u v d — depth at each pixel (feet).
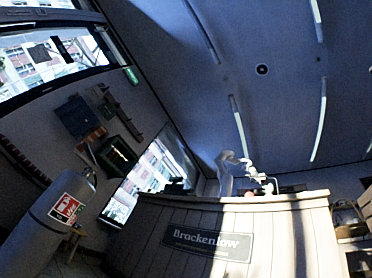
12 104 1.699
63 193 1.242
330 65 2.907
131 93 5.598
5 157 1.100
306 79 3.876
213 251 1.893
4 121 1.526
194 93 6.447
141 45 5.122
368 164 4.157
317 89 3.900
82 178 1.534
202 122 7.616
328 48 2.501
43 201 1.044
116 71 4.872
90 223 3.057
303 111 4.930
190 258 1.939
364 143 3.954
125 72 5.254
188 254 2.033
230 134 7.589
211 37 4.166
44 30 2.041
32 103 2.147
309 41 2.732
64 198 1.222
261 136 6.936
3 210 0.879
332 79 3.232
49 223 0.945
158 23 4.134
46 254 0.761
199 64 5.254
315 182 6.274
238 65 4.736
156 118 6.986
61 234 1.043
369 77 2.095
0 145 1.016
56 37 2.427
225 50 4.427
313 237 1.218
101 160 3.446
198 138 8.602
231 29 3.661
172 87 6.538
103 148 3.523
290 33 2.877
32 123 2.172
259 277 1.165
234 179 10.355
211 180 11.425
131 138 5.315
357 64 2.151
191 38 4.416
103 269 2.062
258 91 5.259
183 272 1.726
